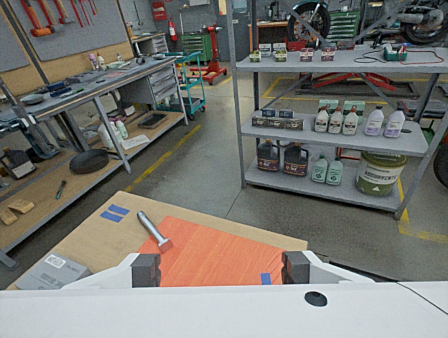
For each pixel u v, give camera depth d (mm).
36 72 2051
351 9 4657
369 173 1627
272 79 4650
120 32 2716
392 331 51
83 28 2331
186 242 601
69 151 2579
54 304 60
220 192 2062
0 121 1467
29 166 2259
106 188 2275
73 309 58
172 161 2553
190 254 571
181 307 59
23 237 1657
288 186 1889
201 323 53
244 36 5877
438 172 1720
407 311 57
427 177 1956
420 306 59
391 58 1208
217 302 61
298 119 1649
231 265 537
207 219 659
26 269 1613
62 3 2071
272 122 1715
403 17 2937
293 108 3390
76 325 52
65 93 1867
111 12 2574
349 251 1482
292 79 4519
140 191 2185
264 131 1711
